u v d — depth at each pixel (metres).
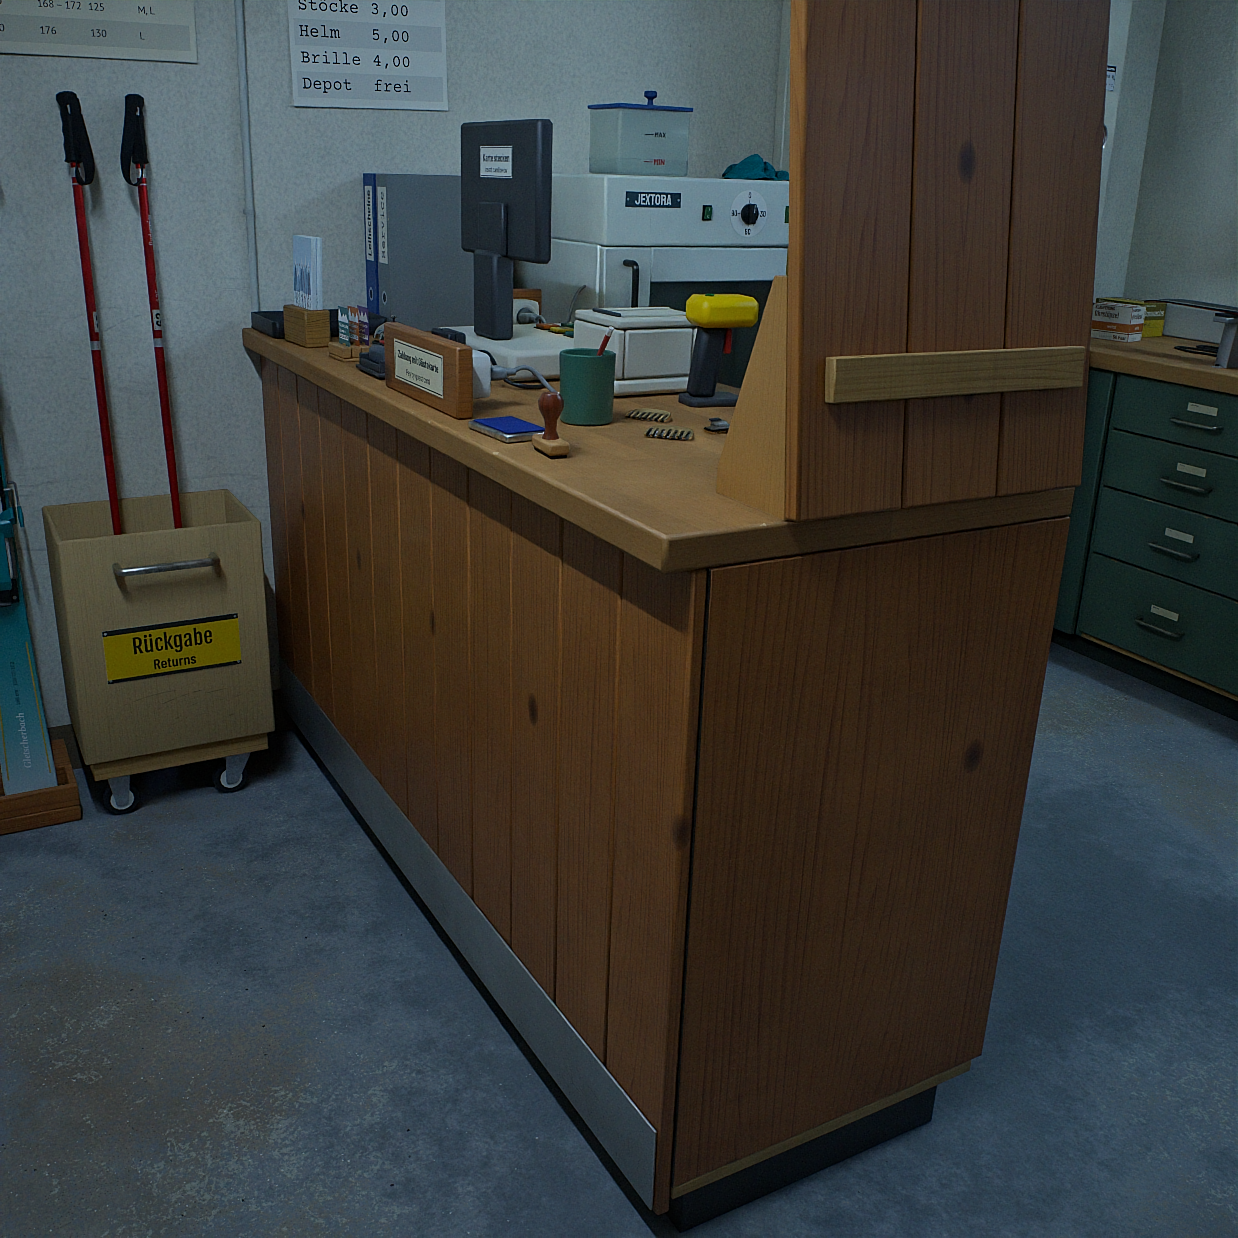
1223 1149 1.728
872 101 1.168
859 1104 1.636
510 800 1.730
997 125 1.251
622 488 1.362
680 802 1.309
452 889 1.990
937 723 1.470
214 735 2.520
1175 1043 1.948
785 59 2.993
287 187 2.548
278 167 2.527
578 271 2.538
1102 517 3.381
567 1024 1.651
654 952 1.408
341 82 2.531
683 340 1.924
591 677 1.449
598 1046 1.584
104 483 2.552
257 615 2.486
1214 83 3.515
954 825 1.548
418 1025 1.938
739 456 1.310
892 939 1.558
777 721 1.338
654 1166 1.484
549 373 2.023
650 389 1.922
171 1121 1.718
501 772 1.743
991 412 1.331
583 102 2.810
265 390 2.622
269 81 2.465
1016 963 2.144
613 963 1.508
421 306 2.596
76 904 2.215
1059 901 2.336
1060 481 1.409
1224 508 3.048
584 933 1.571
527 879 1.713
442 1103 1.776
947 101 1.213
